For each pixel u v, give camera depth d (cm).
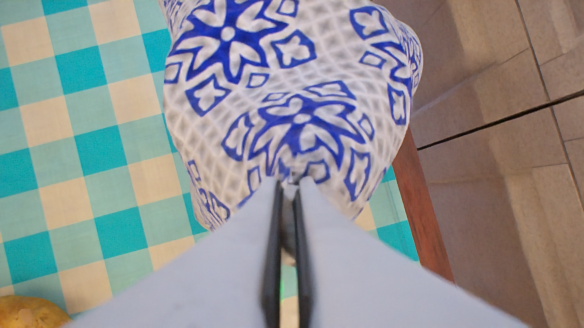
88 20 35.4
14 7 35.2
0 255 33.8
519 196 52.1
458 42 55.8
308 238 6.3
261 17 14.9
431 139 73.2
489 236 62.3
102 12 35.5
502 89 48.8
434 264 35.1
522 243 53.9
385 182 35.4
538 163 46.1
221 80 14.5
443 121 66.6
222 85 14.5
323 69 14.4
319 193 8.3
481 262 67.4
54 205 34.2
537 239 50.8
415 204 35.4
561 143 41.9
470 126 58.6
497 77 49.1
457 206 70.5
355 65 14.3
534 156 46.4
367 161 11.8
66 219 34.2
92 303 33.8
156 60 35.4
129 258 34.1
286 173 9.5
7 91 34.7
